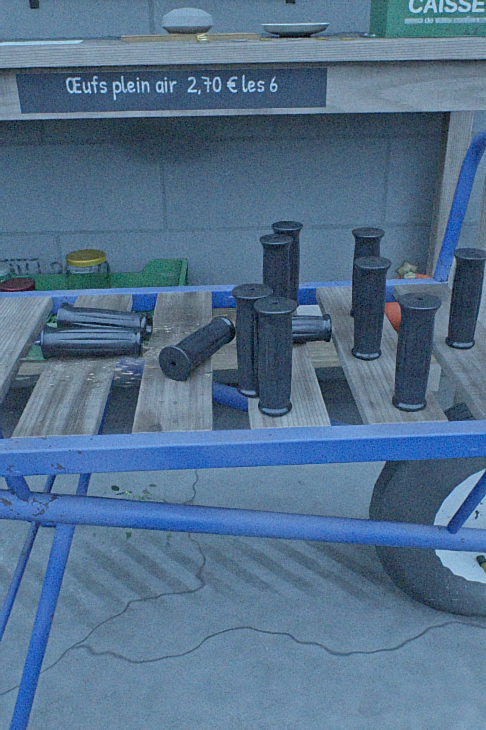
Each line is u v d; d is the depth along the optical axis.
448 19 1.152
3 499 0.698
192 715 0.917
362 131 1.485
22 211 1.544
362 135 1.489
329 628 1.044
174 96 1.112
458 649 1.005
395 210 1.566
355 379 0.765
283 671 0.977
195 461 0.663
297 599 1.098
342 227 1.581
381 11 1.186
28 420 0.699
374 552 1.190
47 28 1.378
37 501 0.709
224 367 1.333
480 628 1.039
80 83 1.099
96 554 1.198
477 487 0.761
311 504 1.312
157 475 1.403
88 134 1.473
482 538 0.883
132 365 1.039
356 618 1.061
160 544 1.218
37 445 0.657
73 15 1.369
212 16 1.376
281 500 1.324
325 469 1.413
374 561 1.172
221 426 1.568
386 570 1.004
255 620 1.061
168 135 1.478
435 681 0.957
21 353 0.850
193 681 0.964
